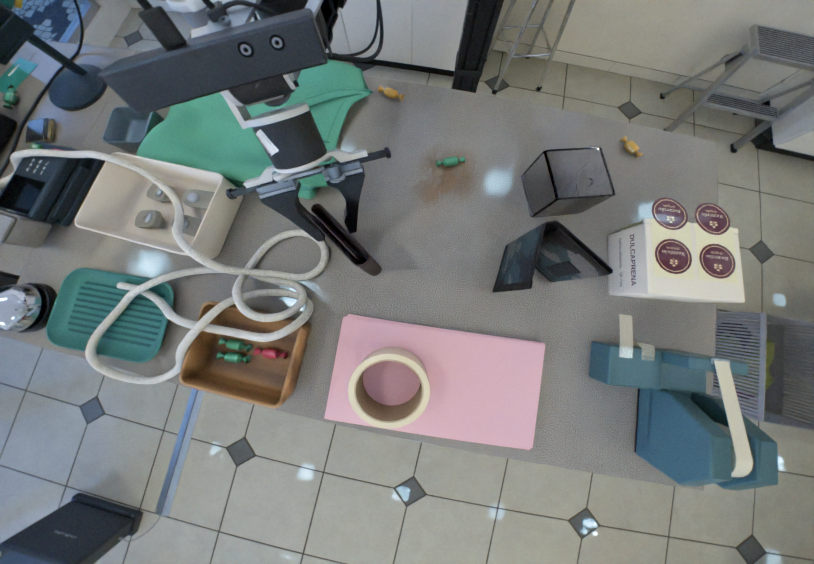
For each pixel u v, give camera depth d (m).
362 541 1.093
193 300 0.375
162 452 1.158
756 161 1.414
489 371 0.349
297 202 0.301
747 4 1.060
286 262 0.384
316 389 0.353
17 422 1.178
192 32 0.175
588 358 0.358
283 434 1.174
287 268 0.382
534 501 1.119
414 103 0.431
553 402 0.348
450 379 0.347
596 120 0.425
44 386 1.209
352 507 1.118
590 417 0.344
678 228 0.318
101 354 0.346
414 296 0.375
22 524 1.097
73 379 1.216
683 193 0.402
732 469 0.249
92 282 0.375
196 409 1.190
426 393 0.300
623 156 0.413
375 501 1.123
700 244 0.315
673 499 1.114
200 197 0.381
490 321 0.368
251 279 0.380
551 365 0.357
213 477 1.139
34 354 1.237
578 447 0.338
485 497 1.123
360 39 1.326
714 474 0.244
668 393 0.306
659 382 0.314
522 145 0.416
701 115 1.467
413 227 0.392
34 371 1.222
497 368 0.350
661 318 0.367
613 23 1.262
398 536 1.096
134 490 1.127
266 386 0.347
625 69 1.479
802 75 1.254
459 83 0.642
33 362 1.230
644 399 0.335
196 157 0.370
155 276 0.381
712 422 0.267
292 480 1.139
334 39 1.350
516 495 1.124
